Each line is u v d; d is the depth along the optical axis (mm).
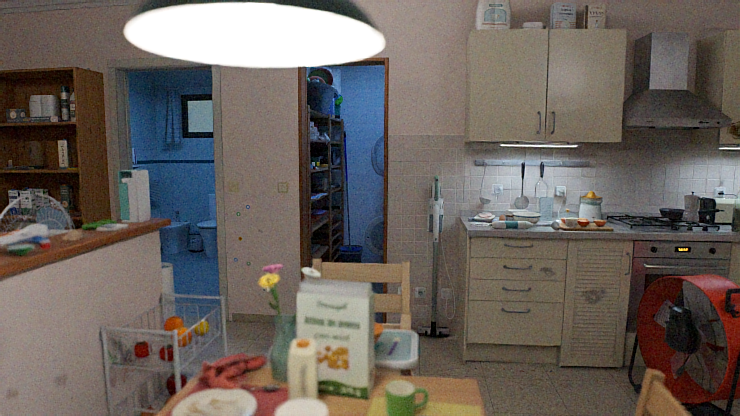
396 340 1535
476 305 2972
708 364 2309
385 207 3523
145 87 6185
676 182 3293
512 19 3279
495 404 2545
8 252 1275
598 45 2929
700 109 2839
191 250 6246
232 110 3571
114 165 3719
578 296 2903
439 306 3596
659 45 2955
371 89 5442
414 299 3607
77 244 1405
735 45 2837
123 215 1825
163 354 1608
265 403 1164
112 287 1631
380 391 1233
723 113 2803
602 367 2970
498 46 2996
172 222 6421
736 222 2788
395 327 1865
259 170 3608
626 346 2903
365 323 1165
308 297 1194
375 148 5108
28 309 1260
